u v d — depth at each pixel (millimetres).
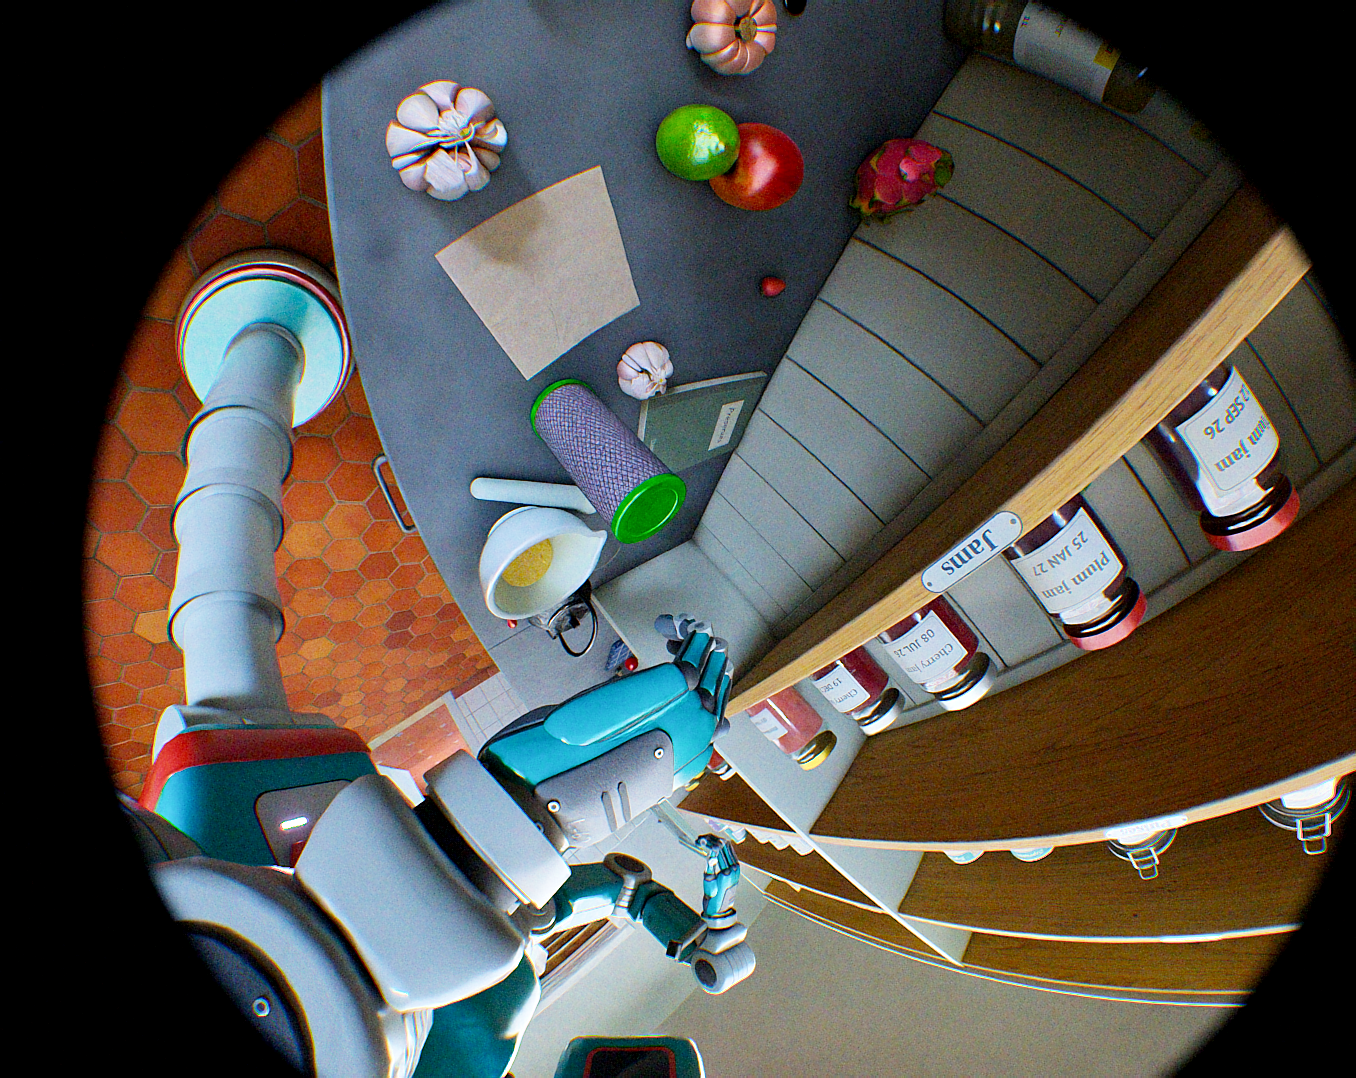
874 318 335
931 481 393
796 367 435
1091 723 243
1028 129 103
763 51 64
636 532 251
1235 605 138
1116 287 145
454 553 291
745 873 1223
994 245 206
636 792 80
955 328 284
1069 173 111
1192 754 119
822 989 1003
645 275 211
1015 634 393
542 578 391
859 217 266
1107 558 133
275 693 128
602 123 89
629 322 242
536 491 300
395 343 121
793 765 579
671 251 204
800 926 1534
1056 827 193
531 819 56
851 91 114
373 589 929
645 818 2021
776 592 678
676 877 1859
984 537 160
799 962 1255
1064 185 122
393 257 84
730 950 267
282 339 215
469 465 236
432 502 229
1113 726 214
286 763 101
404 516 875
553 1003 1044
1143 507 224
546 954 2602
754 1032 905
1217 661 136
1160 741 155
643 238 180
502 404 219
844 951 1168
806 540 572
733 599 735
